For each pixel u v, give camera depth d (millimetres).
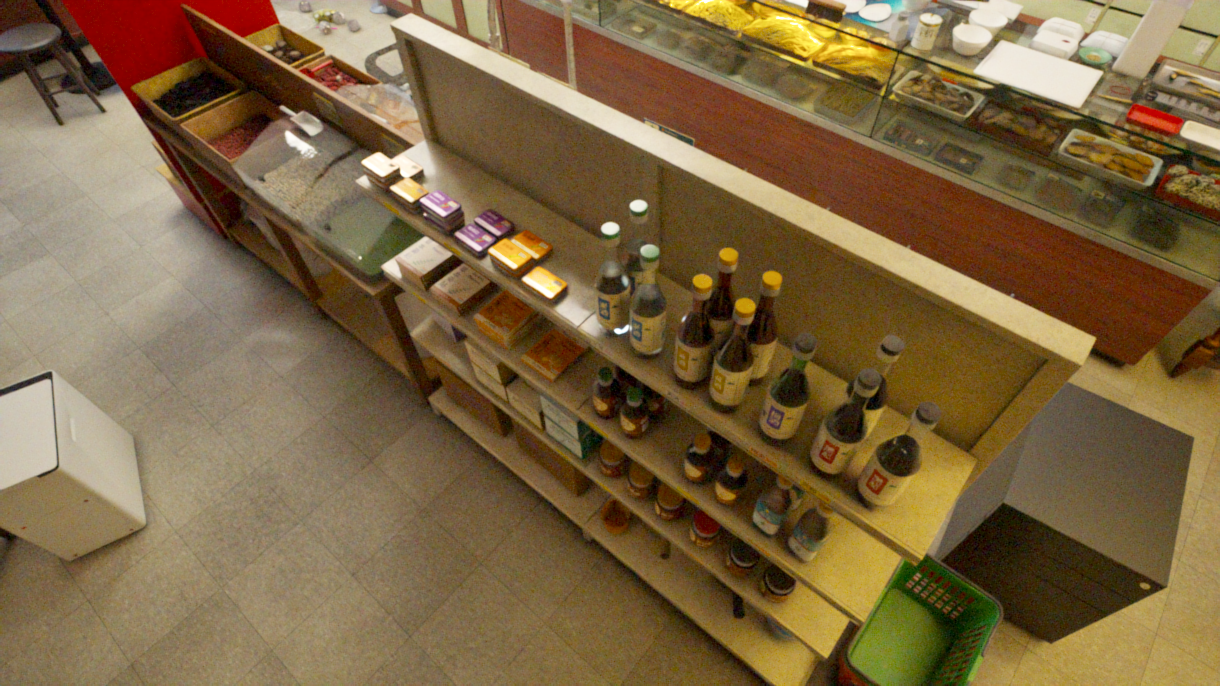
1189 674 2007
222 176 2412
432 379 2559
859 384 995
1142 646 2056
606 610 2132
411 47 1637
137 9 2471
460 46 1530
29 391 2111
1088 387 2655
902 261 1091
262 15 2820
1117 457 1802
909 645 2009
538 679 2008
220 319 2903
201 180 2882
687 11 3006
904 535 1131
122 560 2242
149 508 2358
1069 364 970
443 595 2164
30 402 2085
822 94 2912
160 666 2037
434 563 2230
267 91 2503
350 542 2277
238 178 2320
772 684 1897
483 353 1891
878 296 1157
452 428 2555
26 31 3584
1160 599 2143
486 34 4021
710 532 1664
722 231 1317
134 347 2809
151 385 2688
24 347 2813
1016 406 1087
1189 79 2316
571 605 2142
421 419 2580
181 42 2637
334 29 4499
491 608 2138
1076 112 2538
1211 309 2906
